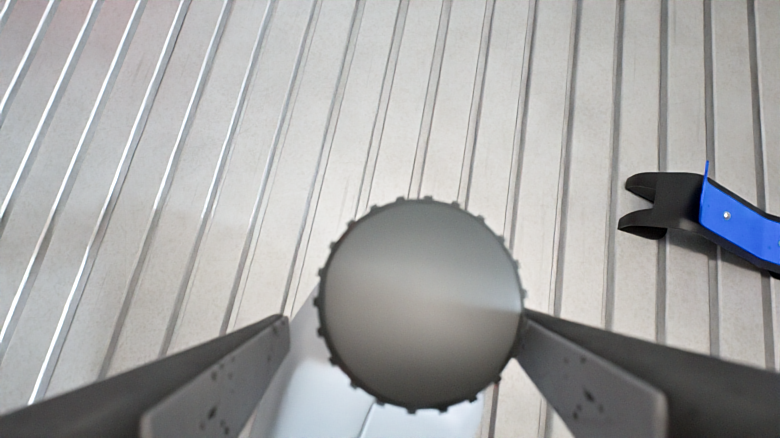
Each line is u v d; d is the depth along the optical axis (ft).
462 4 1.315
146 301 1.072
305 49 1.316
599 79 1.246
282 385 0.323
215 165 1.170
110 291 1.078
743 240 1.024
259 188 1.153
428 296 0.232
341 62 1.262
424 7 1.312
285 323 0.305
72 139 1.190
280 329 0.290
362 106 1.220
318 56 1.264
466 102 1.224
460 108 1.219
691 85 1.241
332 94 1.230
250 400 0.223
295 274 1.130
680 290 1.082
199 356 0.195
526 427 0.996
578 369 0.183
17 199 1.173
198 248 1.140
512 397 1.013
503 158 1.178
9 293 1.076
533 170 1.169
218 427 0.181
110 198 1.154
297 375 0.310
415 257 0.237
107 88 1.251
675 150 1.186
